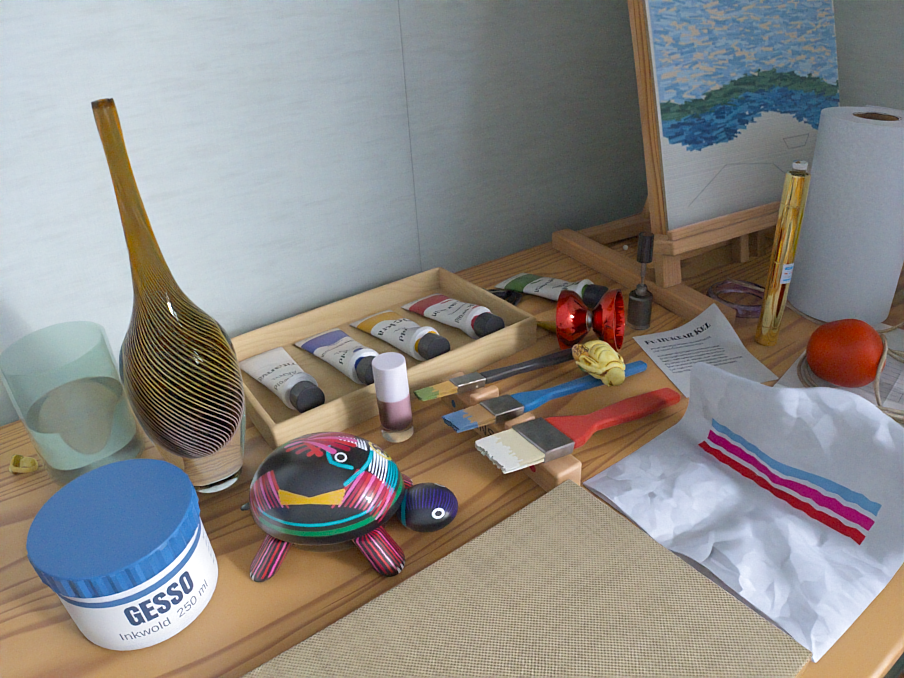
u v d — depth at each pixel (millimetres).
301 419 486
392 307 692
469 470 466
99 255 558
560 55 758
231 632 353
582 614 333
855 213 557
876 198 542
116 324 591
